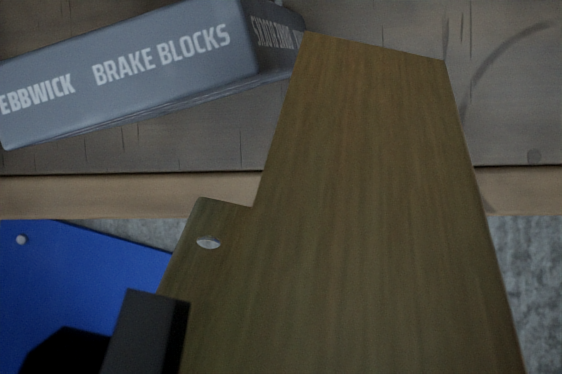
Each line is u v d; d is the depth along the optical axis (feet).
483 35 0.876
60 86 0.581
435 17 0.882
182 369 0.355
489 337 0.209
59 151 0.998
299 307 0.205
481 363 0.198
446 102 0.371
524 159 0.892
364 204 0.264
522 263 3.830
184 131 0.962
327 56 0.401
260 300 0.205
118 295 4.228
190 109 0.956
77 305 4.286
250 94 0.938
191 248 0.444
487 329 0.212
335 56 0.403
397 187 0.280
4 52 0.988
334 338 0.196
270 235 0.235
